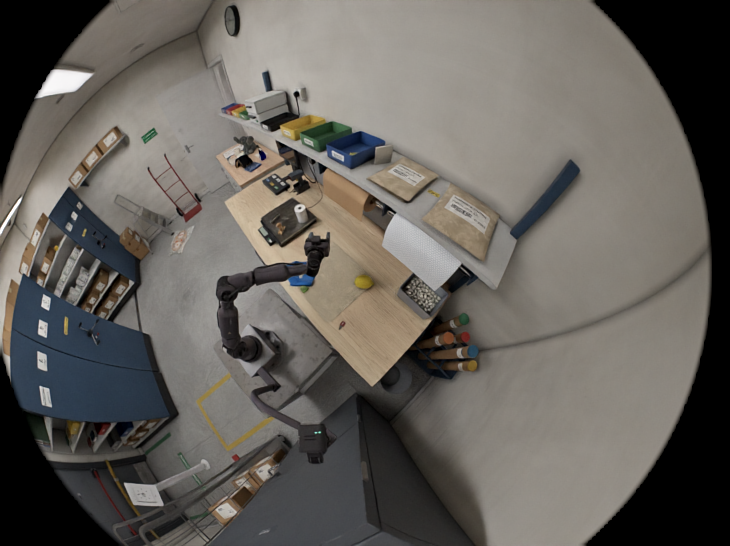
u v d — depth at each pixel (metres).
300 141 0.770
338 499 0.235
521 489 0.158
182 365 1.508
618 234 0.184
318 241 0.674
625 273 0.185
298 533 0.140
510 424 0.435
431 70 0.361
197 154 2.131
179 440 1.060
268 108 0.869
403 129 0.613
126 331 1.208
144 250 2.156
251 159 1.515
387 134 0.684
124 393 0.720
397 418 1.329
